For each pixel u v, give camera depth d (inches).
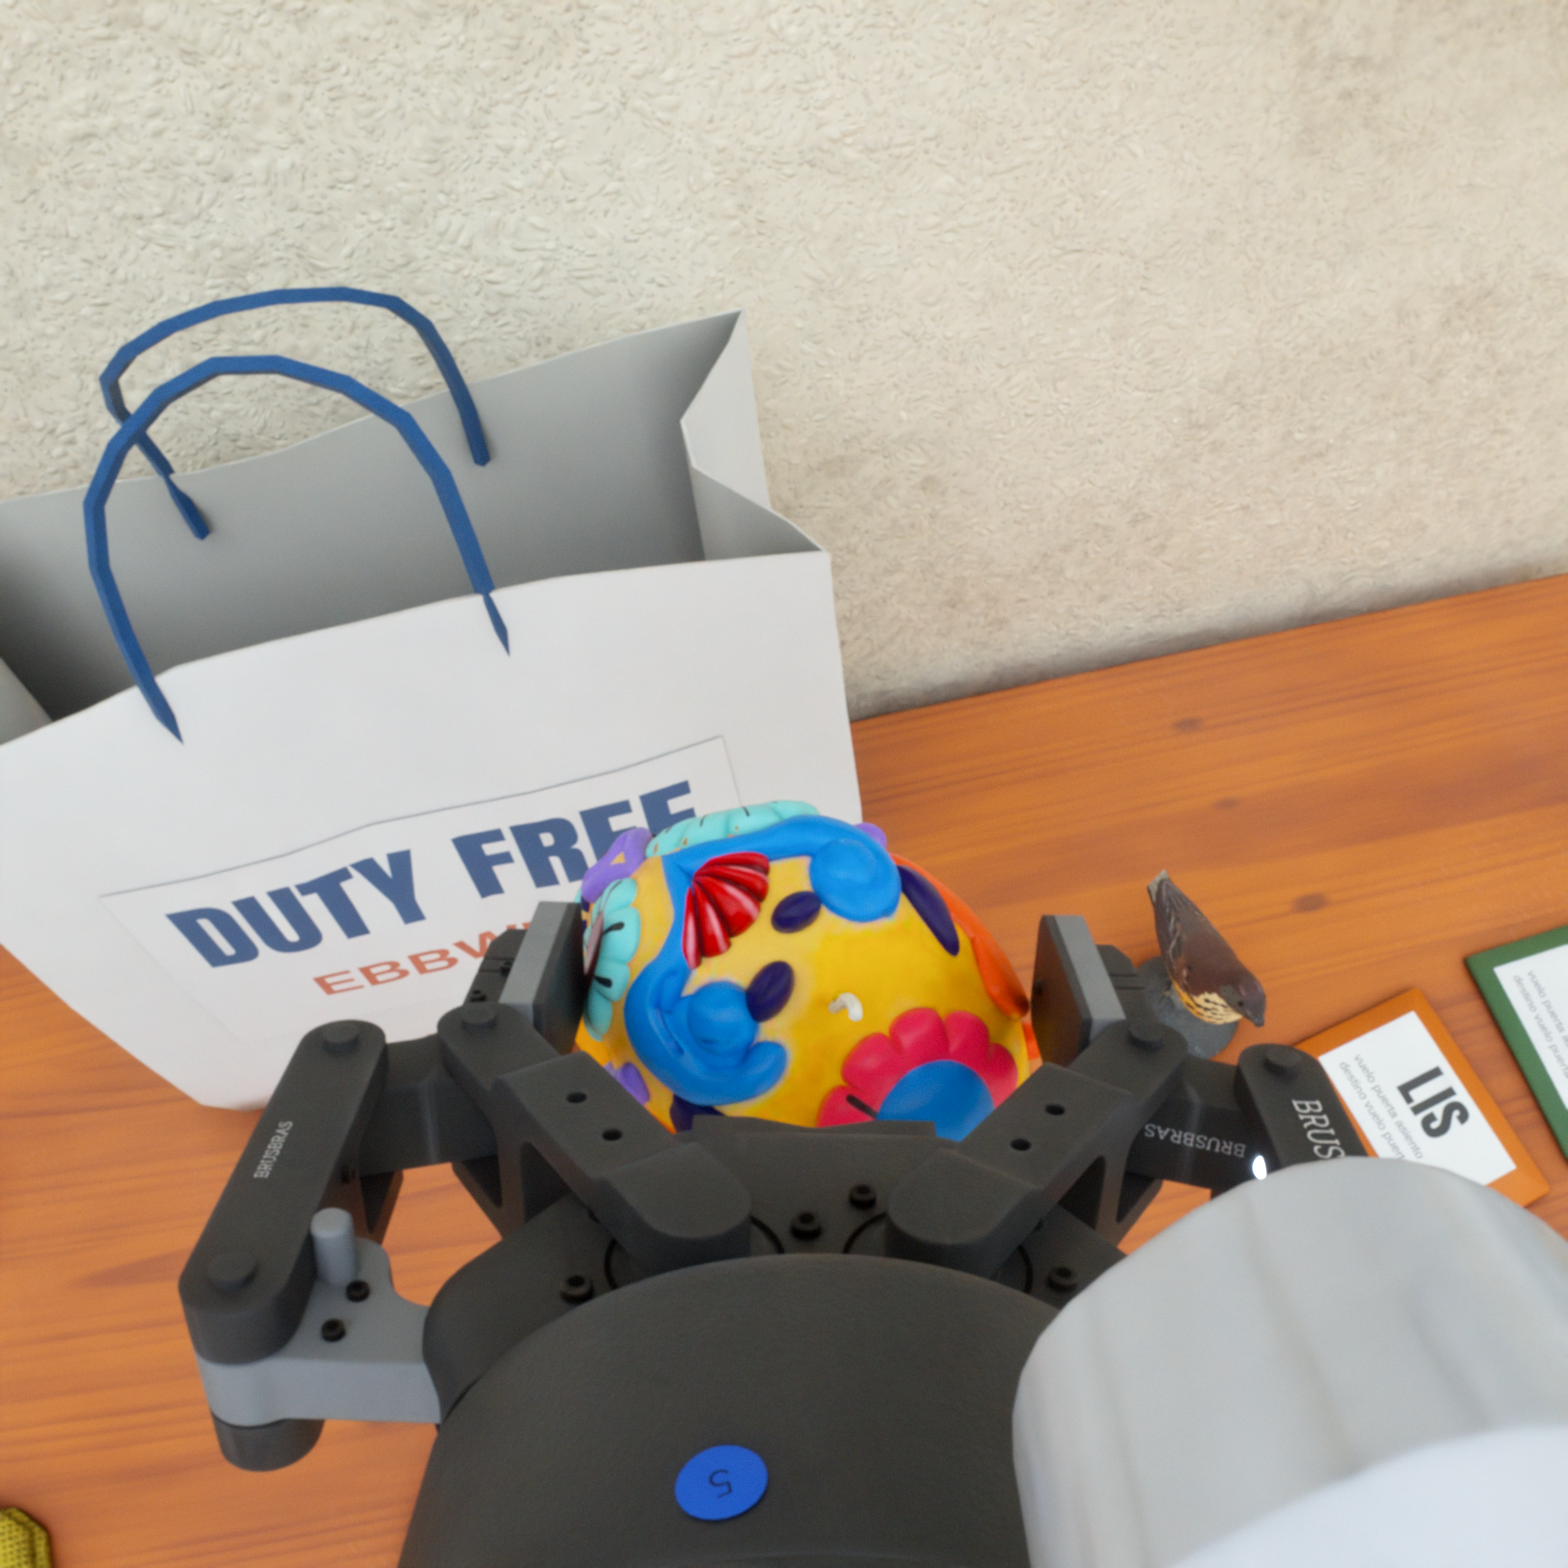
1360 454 21.34
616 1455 3.57
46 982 15.33
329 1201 6.00
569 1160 5.95
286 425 16.53
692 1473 3.42
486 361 16.45
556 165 14.40
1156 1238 2.09
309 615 16.95
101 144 12.87
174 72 12.45
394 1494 17.15
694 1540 3.23
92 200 13.36
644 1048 8.23
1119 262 17.15
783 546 13.59
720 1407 3.64
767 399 17.98
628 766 14.80
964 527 20.97
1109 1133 6.40
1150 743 22.72
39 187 13.07
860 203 15.66
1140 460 20.47
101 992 15.80
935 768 22.76
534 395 14.67
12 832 13.16
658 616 13.18
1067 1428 1.97
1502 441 21.74
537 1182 6.63
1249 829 21.69
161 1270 18.99
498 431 15.05
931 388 18.41
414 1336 5.48
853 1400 3.63
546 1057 7.02
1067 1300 5.46
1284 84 15.23
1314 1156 6.33
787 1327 3.91
